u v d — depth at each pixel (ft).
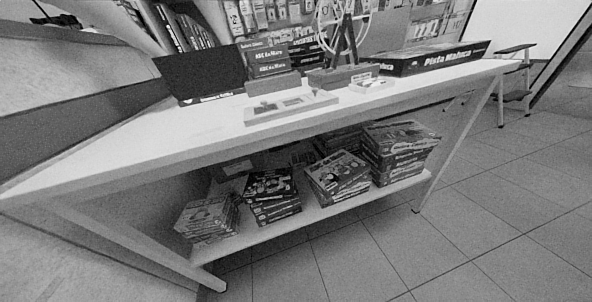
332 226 2.958
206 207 1.866
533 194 2.861
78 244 1.177
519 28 4.799
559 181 2.985
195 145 0.962
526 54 4.449
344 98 1.251
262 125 1.057
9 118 1.030
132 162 0.905
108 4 1.316
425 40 5.872
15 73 1.115
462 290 2.007
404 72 1.437
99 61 1.768
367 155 2.342
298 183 2.645
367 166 2.080
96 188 0.984
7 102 1.041
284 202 1.935
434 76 1.358
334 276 2.331
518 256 2.192
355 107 1.124
